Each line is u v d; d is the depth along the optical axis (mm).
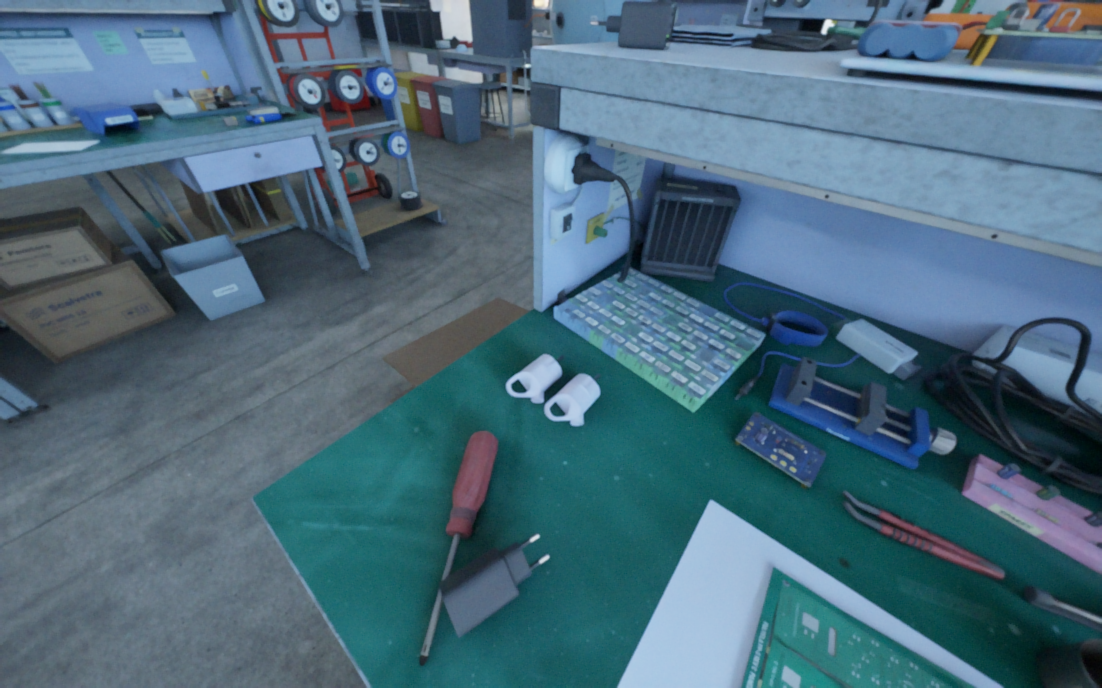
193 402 1433
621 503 373
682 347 539
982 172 236
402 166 3540
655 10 374
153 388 1478
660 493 382
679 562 335
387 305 1922
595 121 382
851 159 272
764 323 577
